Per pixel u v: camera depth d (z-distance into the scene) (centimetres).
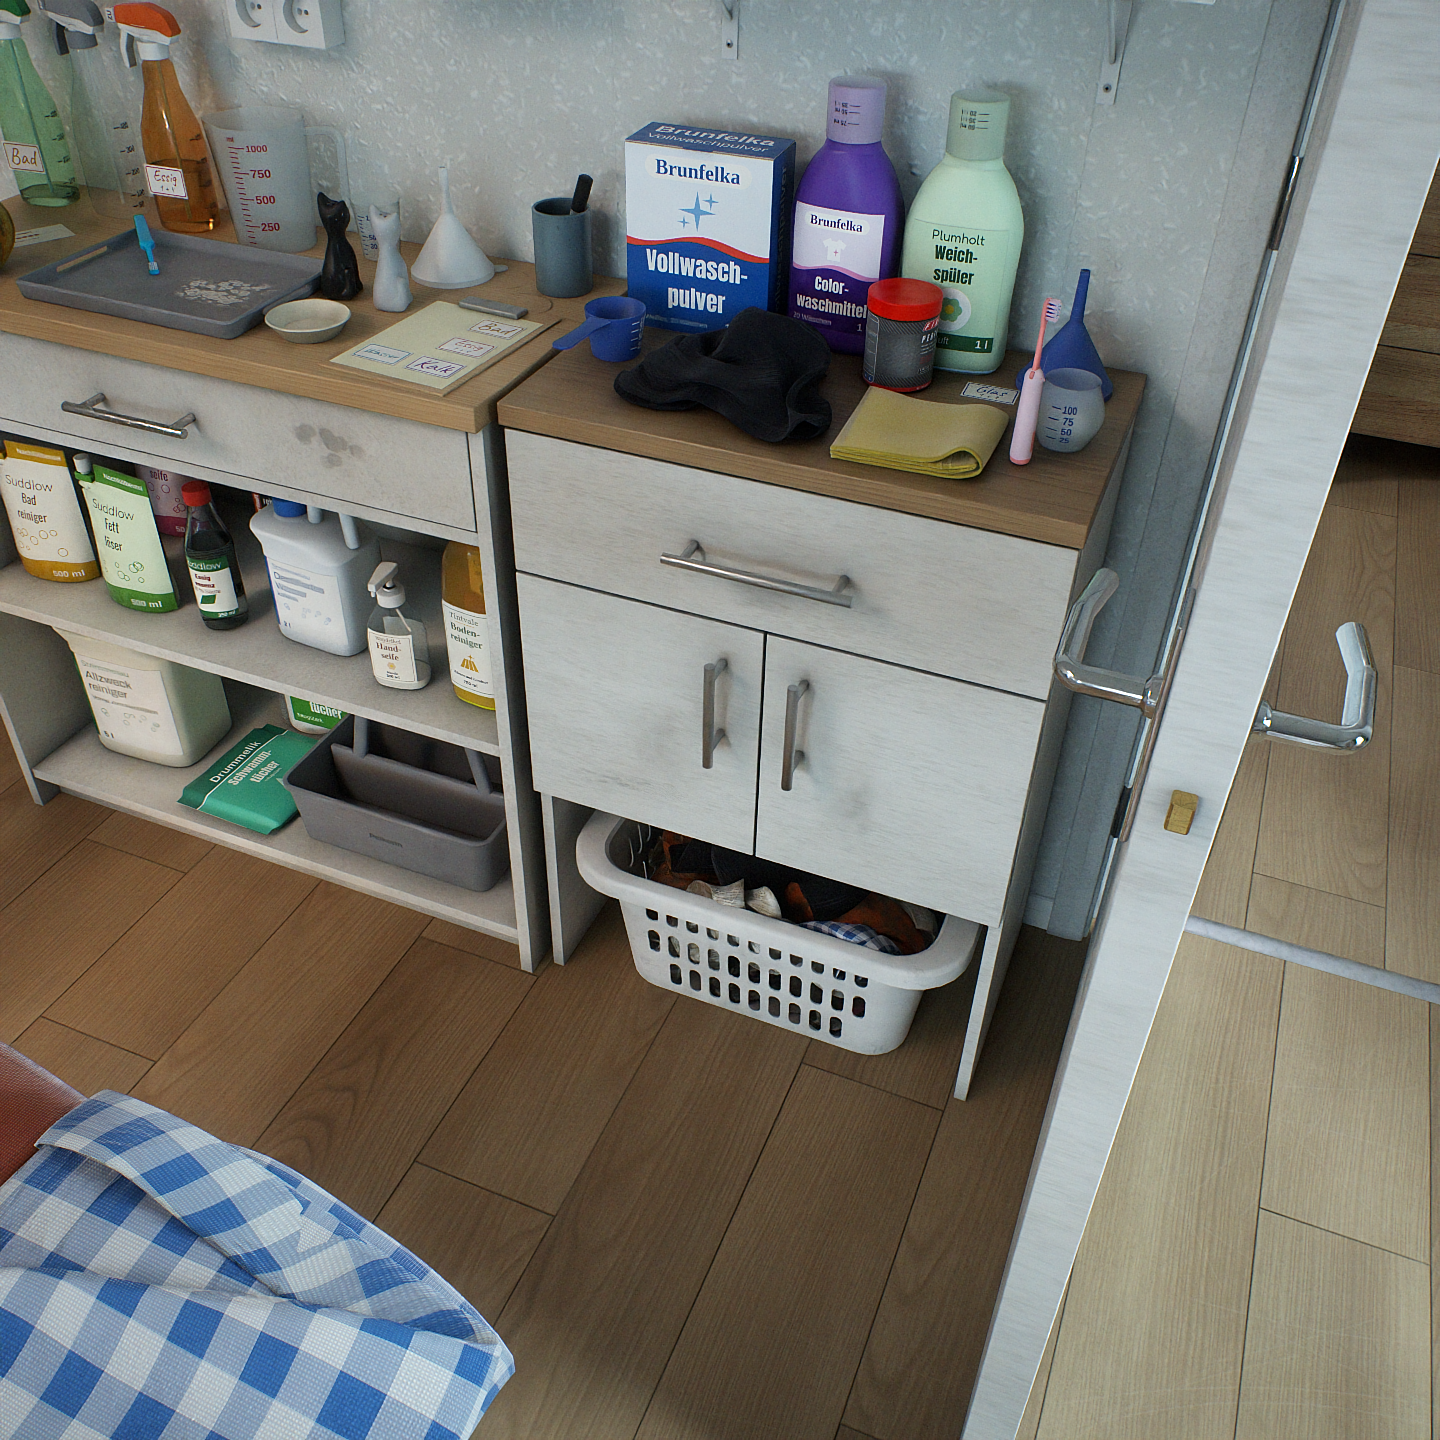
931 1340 150.6
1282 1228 162.4
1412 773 230.0
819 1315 152.6
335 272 156.2
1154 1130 172.8
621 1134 170.5
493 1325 150.9
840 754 147.7
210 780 207.2
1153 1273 157.5
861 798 150.2
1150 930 75.9
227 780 207.2
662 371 136.4
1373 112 50.0
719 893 170.8
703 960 180.4
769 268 145.6
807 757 149.8
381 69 163.2
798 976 174.4
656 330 153.7
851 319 146.3
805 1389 146.0
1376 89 49.5
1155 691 73.4
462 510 147.4
